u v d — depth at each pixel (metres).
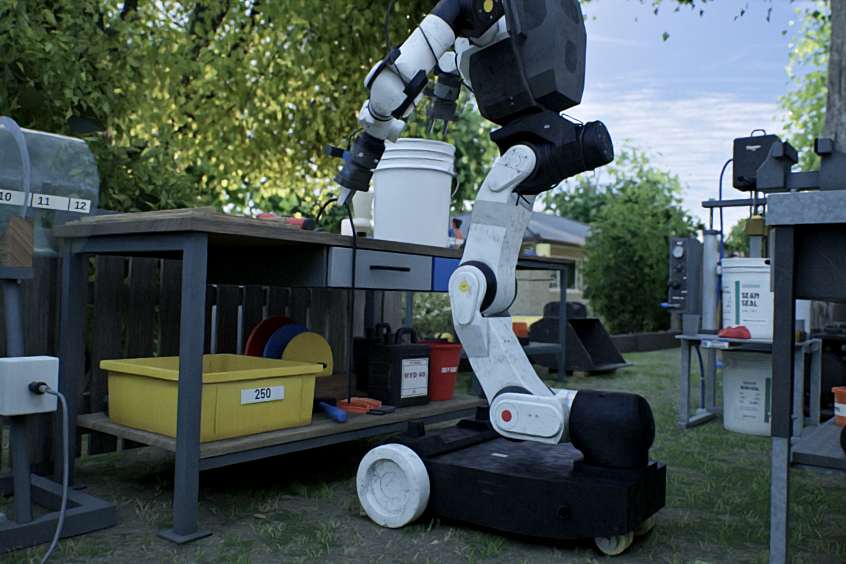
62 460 1.998
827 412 3.619
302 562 1.486
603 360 5.911
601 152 1.745
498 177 1.850
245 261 2.192
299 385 1.990
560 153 1.789
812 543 1.706
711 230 3.471
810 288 1.419
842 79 7.466
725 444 2.885
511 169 1.830
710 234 3.477
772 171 1.547
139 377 1.879
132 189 3.816
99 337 2.252
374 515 1.790
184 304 1.665
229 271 2.238
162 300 2.426
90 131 3.464
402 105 1.731
